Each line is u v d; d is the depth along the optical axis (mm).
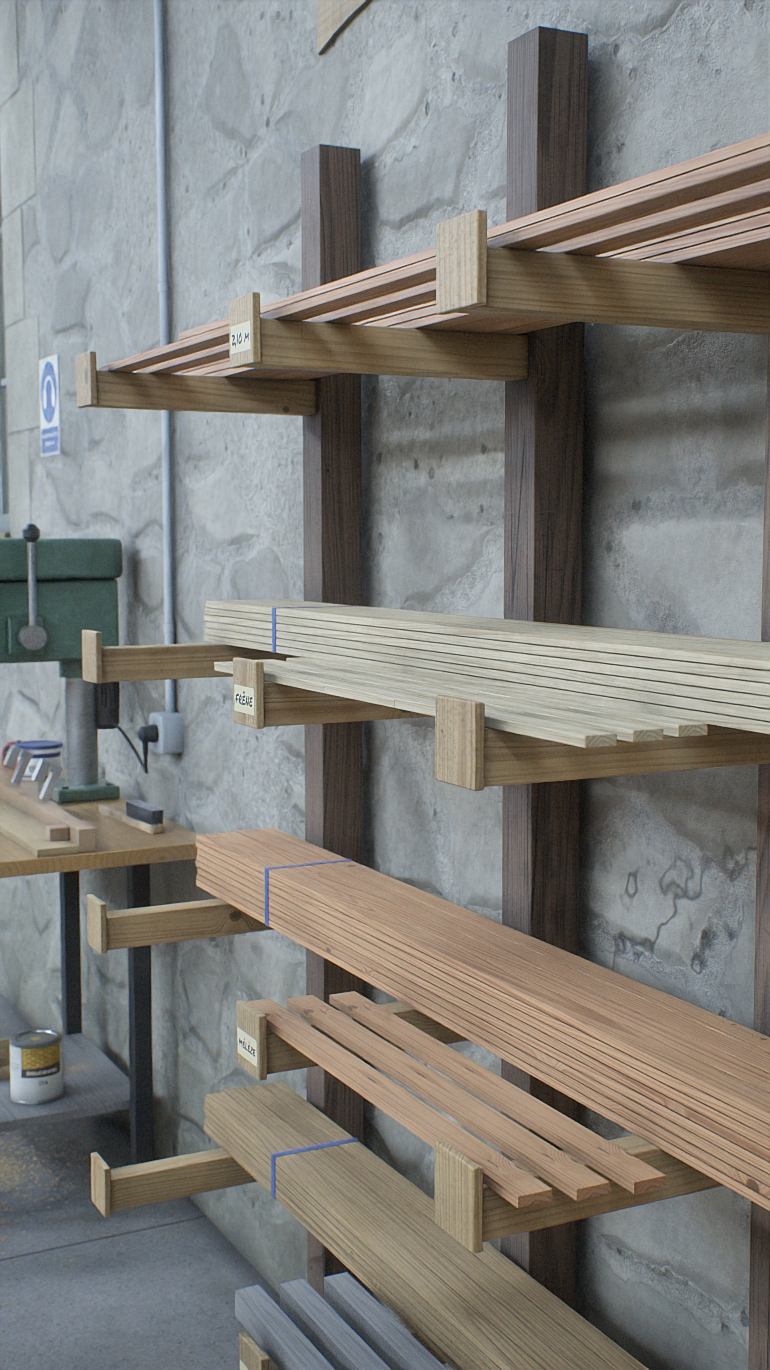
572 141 1861
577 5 1912
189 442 3186
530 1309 1845
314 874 2237
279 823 2853
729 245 1311
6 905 4789
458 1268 1947
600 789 1938
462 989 1772
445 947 1839
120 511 3613
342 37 2485
